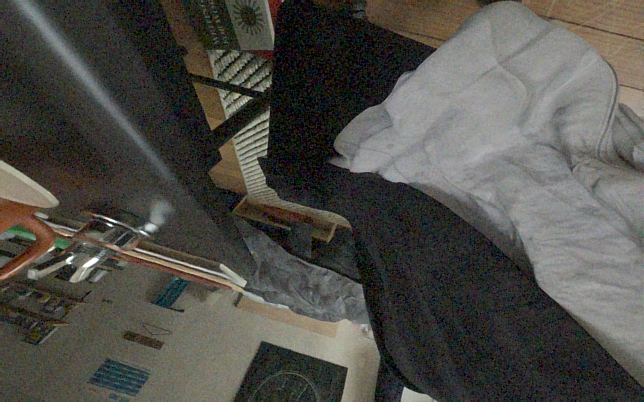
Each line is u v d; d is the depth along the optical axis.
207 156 0.180
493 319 0.201
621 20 0.420
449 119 0.234
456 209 0.305
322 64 0.270
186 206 0.098
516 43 0.207
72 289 2.747
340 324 2.951
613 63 0.475
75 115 0.052
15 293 2.567
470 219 0.292
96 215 0.124
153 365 2.415
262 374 2.481
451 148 0.251
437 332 0.251
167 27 0.108
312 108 0.329
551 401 0.149
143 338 2.535
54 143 0.070
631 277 0.148
